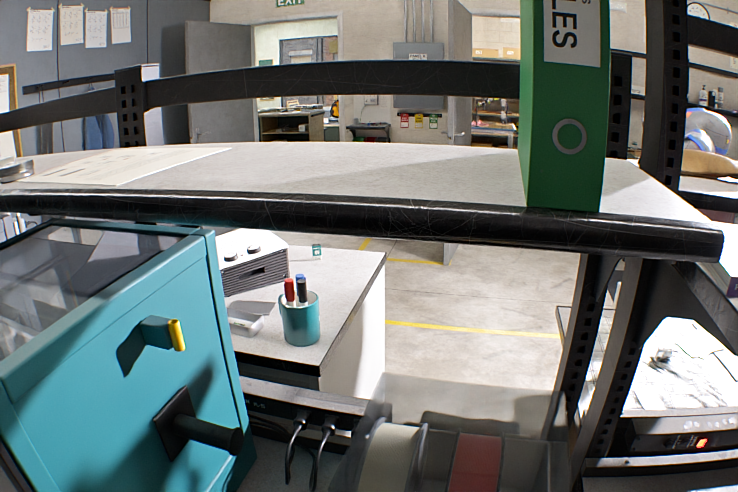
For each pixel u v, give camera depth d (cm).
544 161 31.7
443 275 345.4
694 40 52.9
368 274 128.0
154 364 51.1
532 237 32.0
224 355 68.0
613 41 350.4
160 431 50.4
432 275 345.8
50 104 75.8
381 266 137.5
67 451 35.2
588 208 31.9
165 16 358.5
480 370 232.8
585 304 63.7
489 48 683.4
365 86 61.4
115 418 43.3
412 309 297.3
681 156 52.9
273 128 676.5
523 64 43.7
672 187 54.7
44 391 33.3
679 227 29.3
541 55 29.1
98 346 41.4
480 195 36.0
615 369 66.1
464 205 33.6
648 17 55.8
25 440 29.6
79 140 286.8
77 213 42.2
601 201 34.8
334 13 401.5
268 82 64.3
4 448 27.2
